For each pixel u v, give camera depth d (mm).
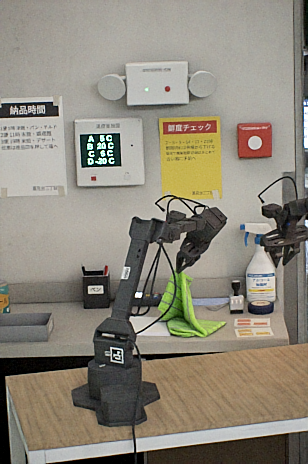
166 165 3471
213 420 2577
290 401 2676
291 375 2853
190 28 3384
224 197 3486
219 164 3465
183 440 2562
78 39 3402
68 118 3453
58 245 3536
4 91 3442
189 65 3407
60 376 2913
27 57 3419
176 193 3488
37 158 3480
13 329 3155
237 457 3220
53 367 3606
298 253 3510
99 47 3405
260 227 3423
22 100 3445
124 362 2702
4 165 3488
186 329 3157
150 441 2544
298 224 3492
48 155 3477
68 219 3518
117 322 2727
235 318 3308
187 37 3390
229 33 3383
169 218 2954
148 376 2887
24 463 2954
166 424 2564
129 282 2756
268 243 3159
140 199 3497
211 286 3529
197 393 2753
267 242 3162
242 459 3220
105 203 3503
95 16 3387
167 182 3482
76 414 2647
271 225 3499
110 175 3444
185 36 3390
